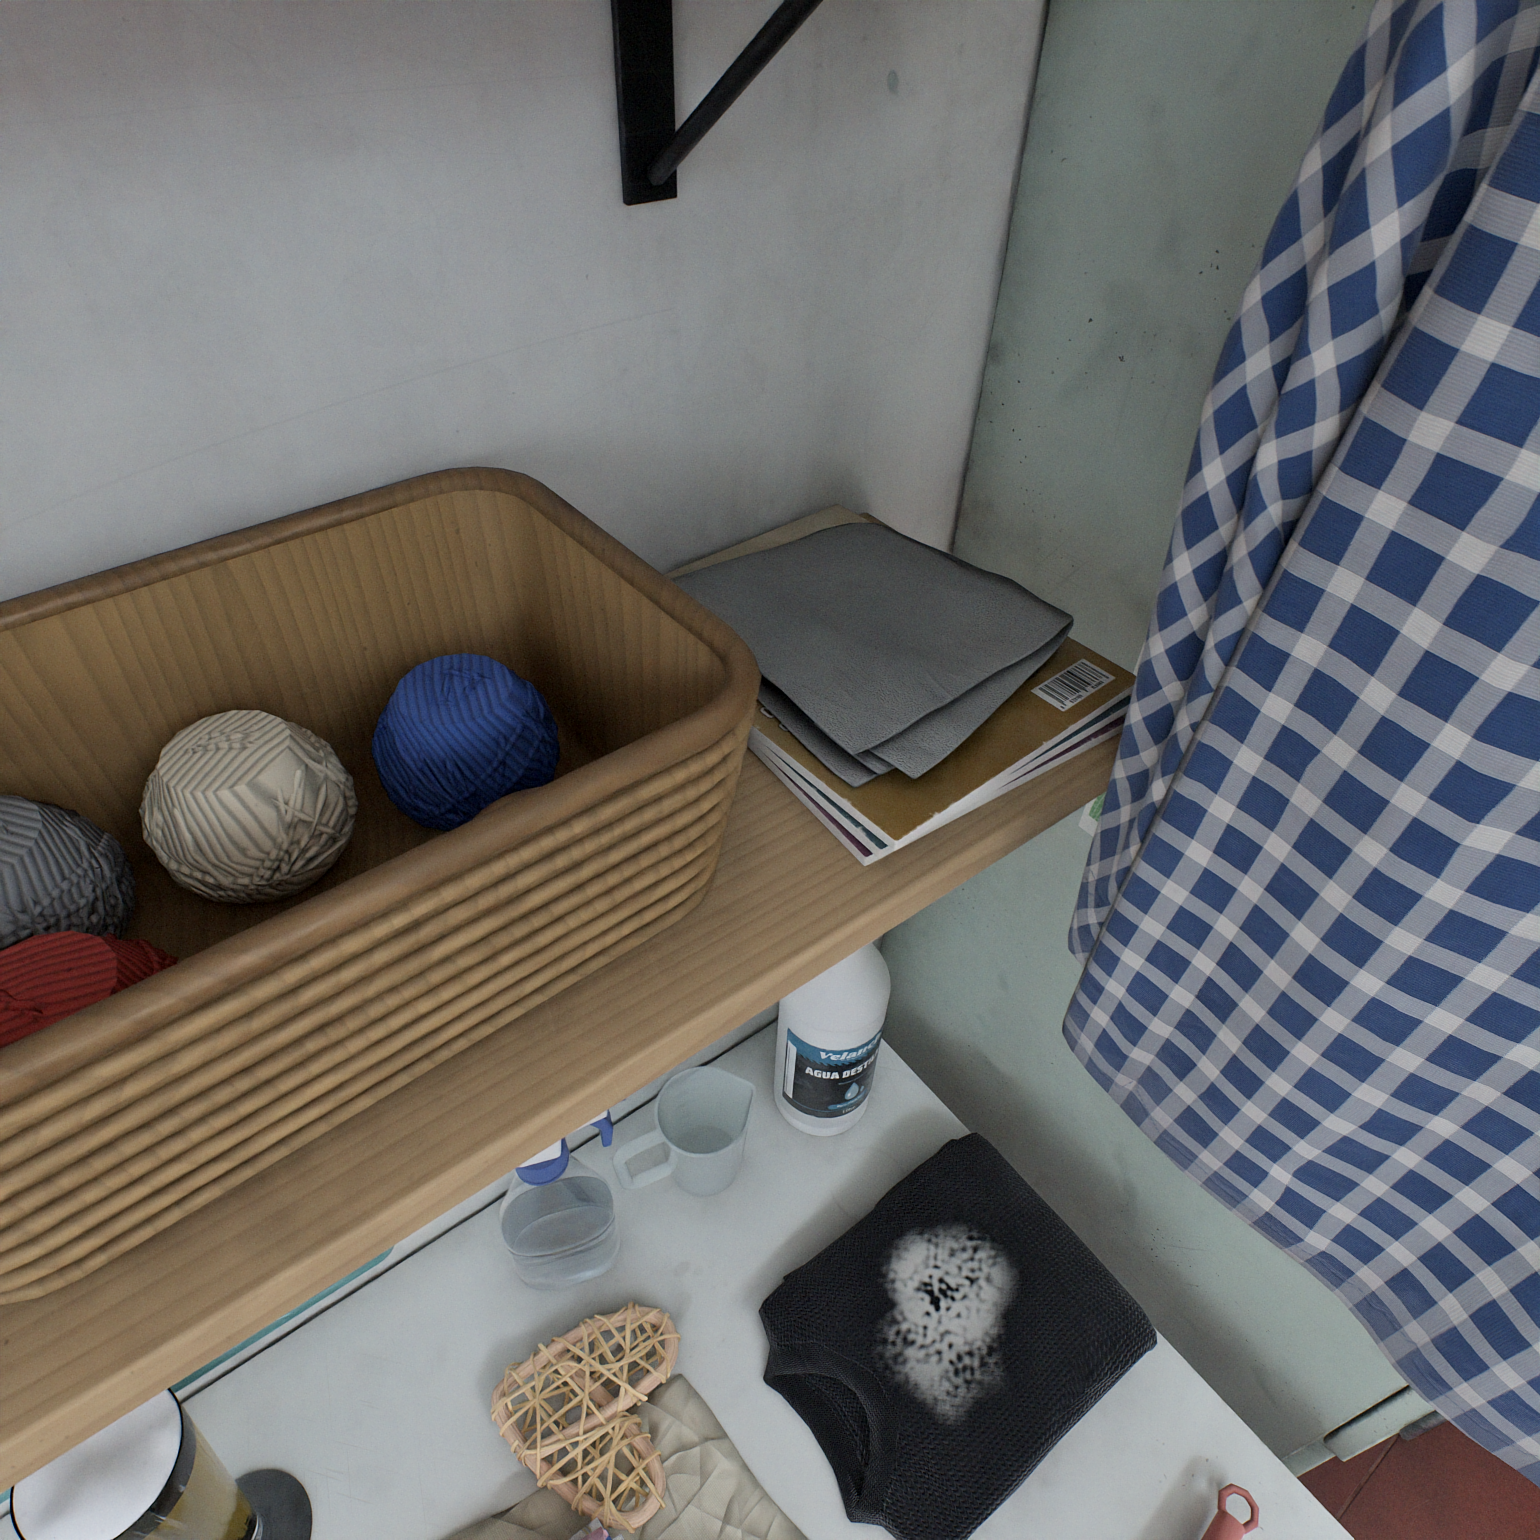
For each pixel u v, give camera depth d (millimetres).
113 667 336
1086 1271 708
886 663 424
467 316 379
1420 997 284
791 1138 824
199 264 317
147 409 331
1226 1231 710
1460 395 211
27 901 287
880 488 582
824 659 427
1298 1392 718
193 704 358
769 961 348
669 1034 326
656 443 466
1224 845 315
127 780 356
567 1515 634
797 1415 679
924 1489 628
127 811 361
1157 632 312
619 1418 651
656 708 354
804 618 451
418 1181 288
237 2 286
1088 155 468
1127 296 482
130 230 301
